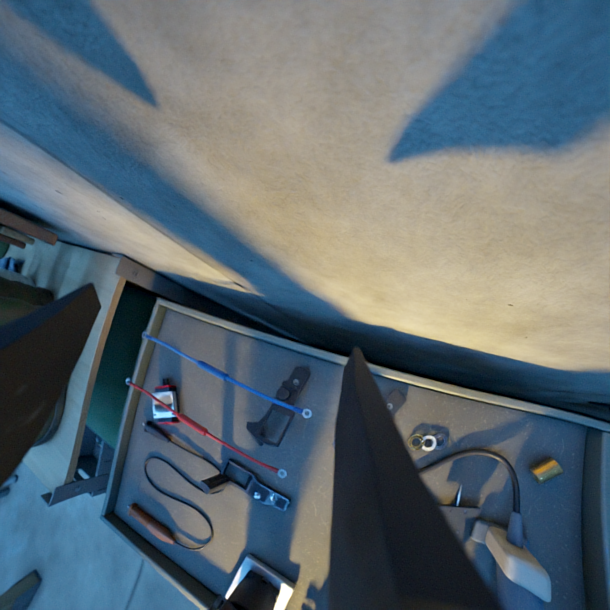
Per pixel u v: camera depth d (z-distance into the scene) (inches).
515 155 2.62
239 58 2.61
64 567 52.88
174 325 19.52
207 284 20.34
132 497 16.95
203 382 17.74
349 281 9.49
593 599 9.39
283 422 15.70
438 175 3.54
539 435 11.48
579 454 10.70
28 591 51.90
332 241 6.88
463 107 2.37
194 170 5.42
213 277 16.77
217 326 18.51
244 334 17.93
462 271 6.01
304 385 15.56
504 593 8.68
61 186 8.37
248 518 14.56
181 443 17.04
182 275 20.03
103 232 14.10
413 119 2.81
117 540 50.91
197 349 18.48
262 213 6.55
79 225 14.30
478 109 2.31
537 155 2.47
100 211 10.20
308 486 14.30
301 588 12.51
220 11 2.08
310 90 2.88
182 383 18.15
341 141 3.59
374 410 2.43
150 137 4.54
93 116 4.11
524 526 10.58
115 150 5.22
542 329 7.42
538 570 8.47
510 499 11.07
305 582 12.56
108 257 20.33
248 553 13.87
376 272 7.92
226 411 16.80
